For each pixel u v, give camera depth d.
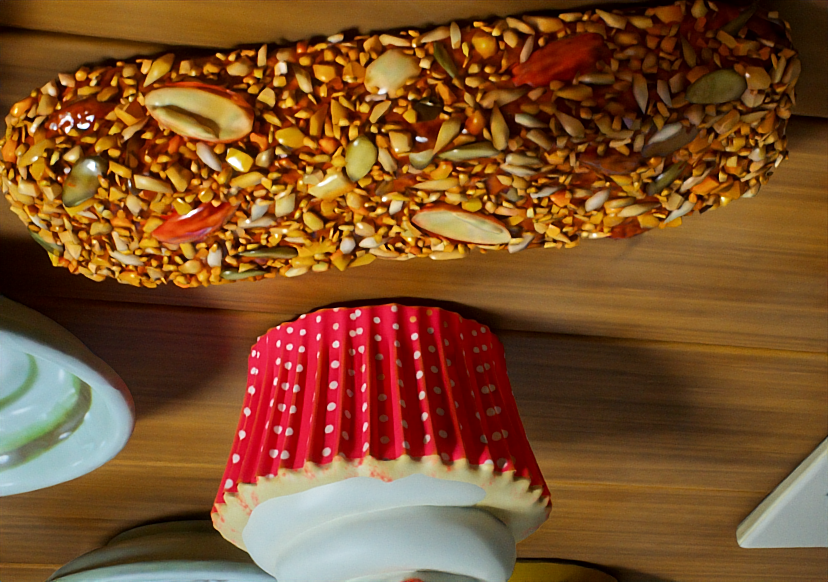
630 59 0.242
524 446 0.336
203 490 0.435
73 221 0.258
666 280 0.336
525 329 0.354
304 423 0.323
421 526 0.316
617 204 0.259
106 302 0.334
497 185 0.252
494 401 0.336
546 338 0.358
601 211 0.262
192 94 0.247
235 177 0.246
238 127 0.244
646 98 0.238
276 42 0.254
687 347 0.366
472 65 0.244
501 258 0.324
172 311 0.338
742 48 0.240
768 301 0.347
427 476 0.315
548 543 0.490
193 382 0.371
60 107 0.252
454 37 0.247
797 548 0.506
